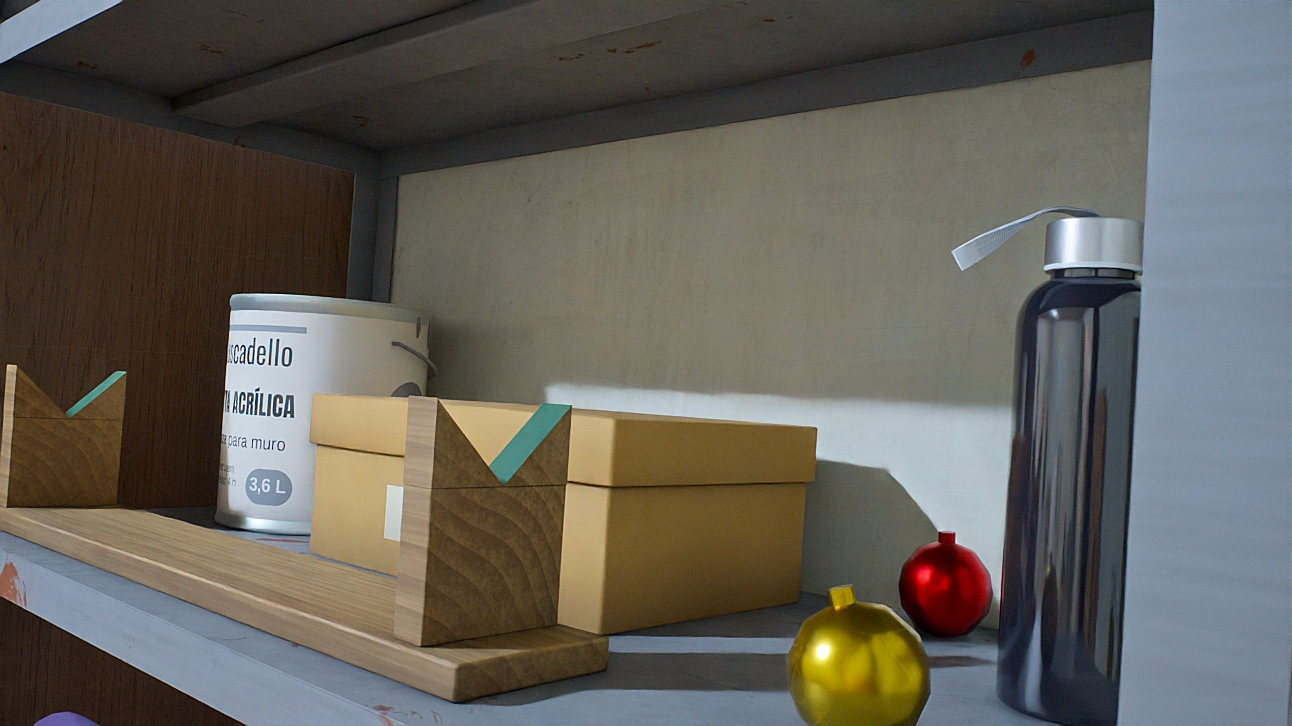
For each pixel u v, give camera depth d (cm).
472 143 100.7
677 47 72.4
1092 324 44.4
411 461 45.6
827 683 37.7
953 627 59.3
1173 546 21.8
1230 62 21.6
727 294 80.5
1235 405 21.2
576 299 91.3
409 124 98.7
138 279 97.1
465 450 45.9
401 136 103.7
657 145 86.1
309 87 82.7
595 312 89.7
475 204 101.2
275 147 101.9
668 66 76.7
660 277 85.1
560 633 48.8
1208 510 21.4
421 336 90.9
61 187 91.8
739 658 52.8
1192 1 22.2
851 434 72.6
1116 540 44.0
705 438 60.9
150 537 68.3
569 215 92.5
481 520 46.7
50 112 91.0
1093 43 62.3
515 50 70.6
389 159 109.7
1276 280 20.8
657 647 54.1
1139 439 22.4
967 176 68.1
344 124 100.2
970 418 67.0
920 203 70.2
